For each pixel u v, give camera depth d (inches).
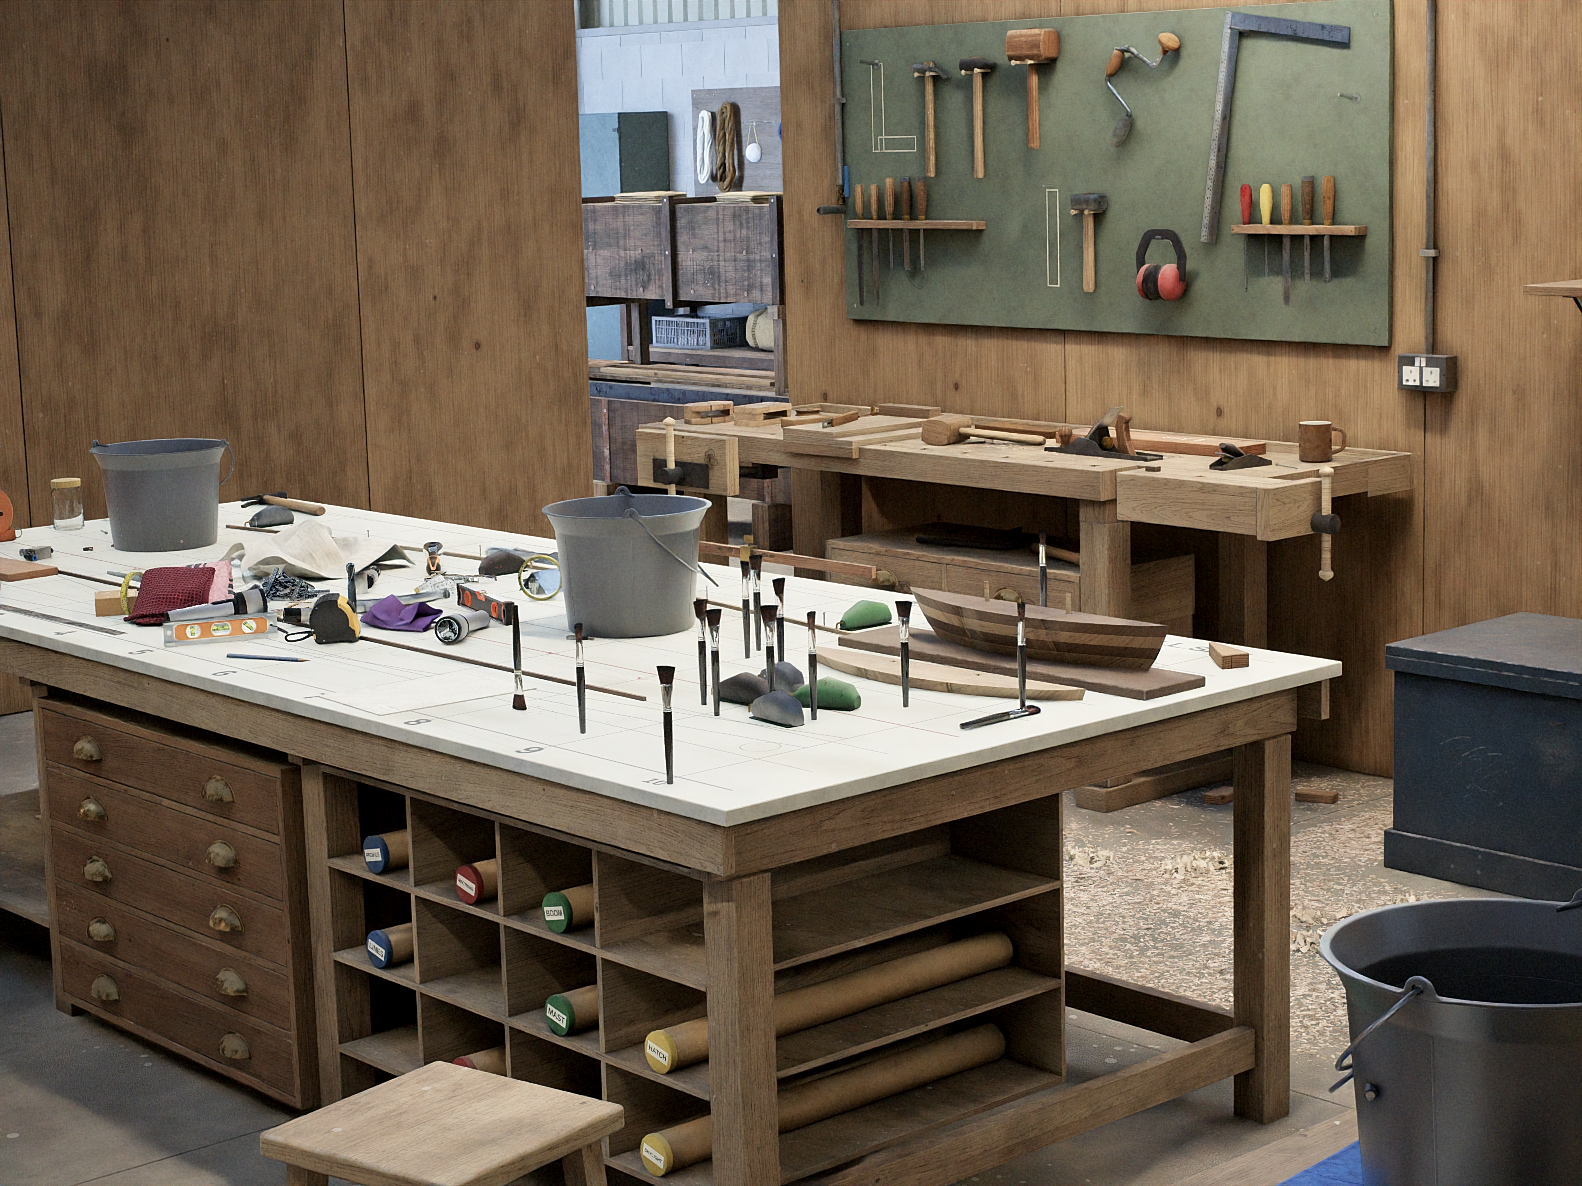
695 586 202.75
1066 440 280.83
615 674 186.61
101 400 337.18
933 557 286.36
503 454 377.85
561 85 377.69
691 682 183.21
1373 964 96.49
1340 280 277.47
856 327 332.64
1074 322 305.14
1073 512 310.04
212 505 250.08
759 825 154.58
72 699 211.23
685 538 199.88
